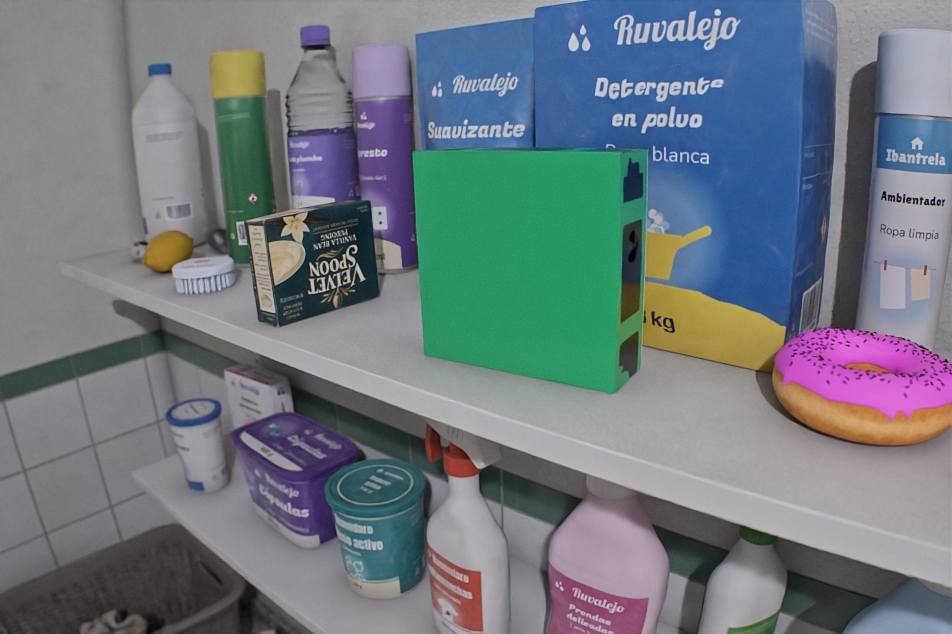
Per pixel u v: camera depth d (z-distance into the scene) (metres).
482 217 0.388
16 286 1.052
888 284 0.370
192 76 0.975
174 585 1.304
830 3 0.364
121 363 1.239
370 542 0.664
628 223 0.354
